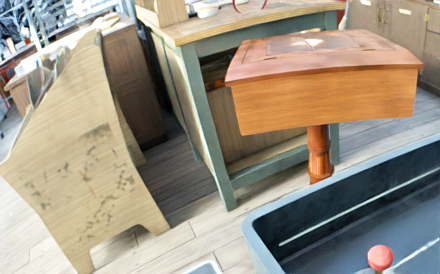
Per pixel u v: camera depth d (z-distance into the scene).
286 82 0.705
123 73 1.634
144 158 1.968
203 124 1.278
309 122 0.800
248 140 1.634
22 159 0.897
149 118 1.954
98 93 0.971
